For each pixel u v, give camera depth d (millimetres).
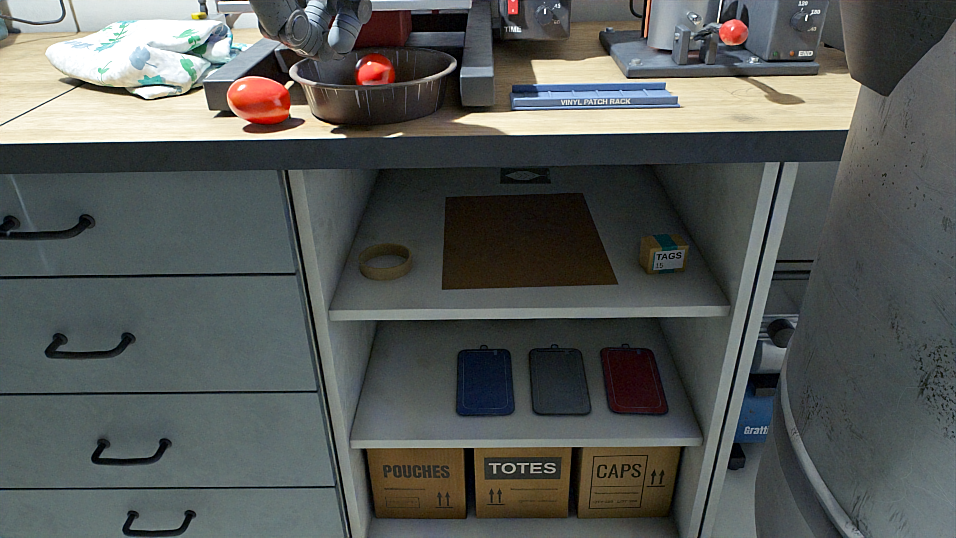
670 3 920
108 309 900
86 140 731
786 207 833
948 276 214
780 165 814
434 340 1286
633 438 1051
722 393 986
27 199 819
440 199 1251
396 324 1335
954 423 219
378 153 730
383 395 1151
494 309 930
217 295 886
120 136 740
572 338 1282
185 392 977
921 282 226
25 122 793
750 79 890
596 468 1167
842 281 277
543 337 1287
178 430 1010
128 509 1101
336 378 982
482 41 922
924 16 215
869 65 251
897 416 243
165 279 875
